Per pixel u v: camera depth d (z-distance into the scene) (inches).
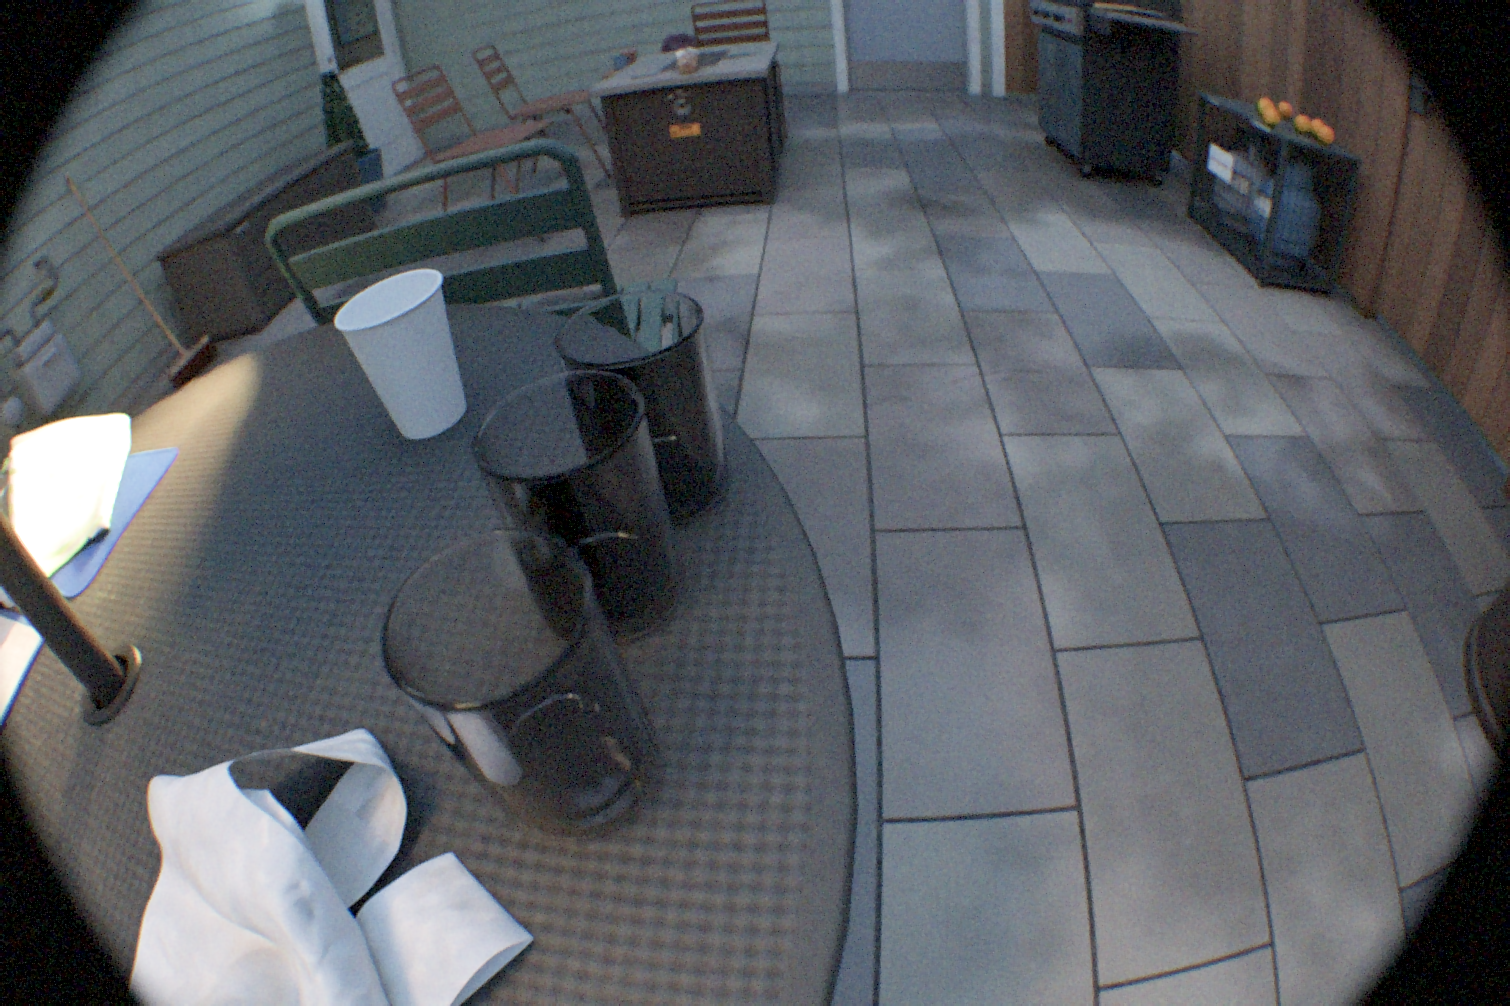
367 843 10.88
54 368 69.14
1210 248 92.46
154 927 8.45
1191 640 43.82
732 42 130.48
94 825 10.33
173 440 23.62
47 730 12.34
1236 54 92.79
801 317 81.17
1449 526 45.42
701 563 15.69
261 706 13.39
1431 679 35.08
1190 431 60.16
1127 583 48.25
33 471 18.13
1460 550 42.98
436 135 197.53
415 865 10.67
